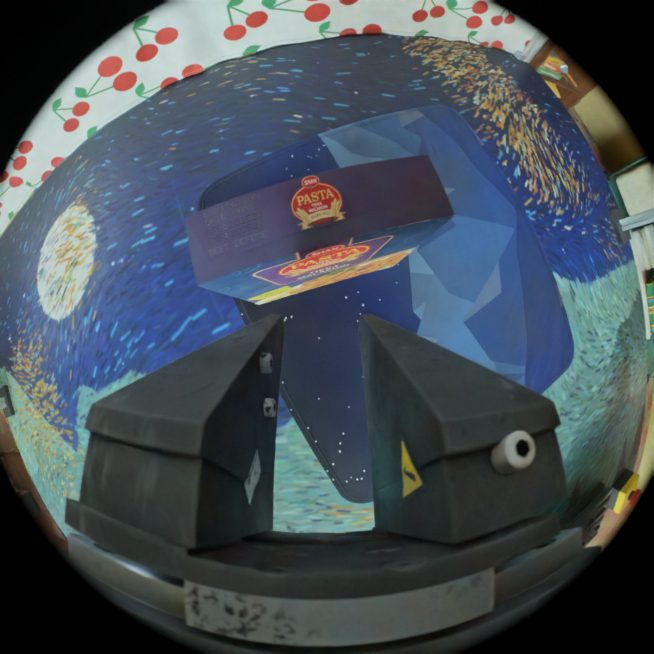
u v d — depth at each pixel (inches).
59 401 9.44
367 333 4.14
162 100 9.79
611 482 10.16
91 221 9.63
